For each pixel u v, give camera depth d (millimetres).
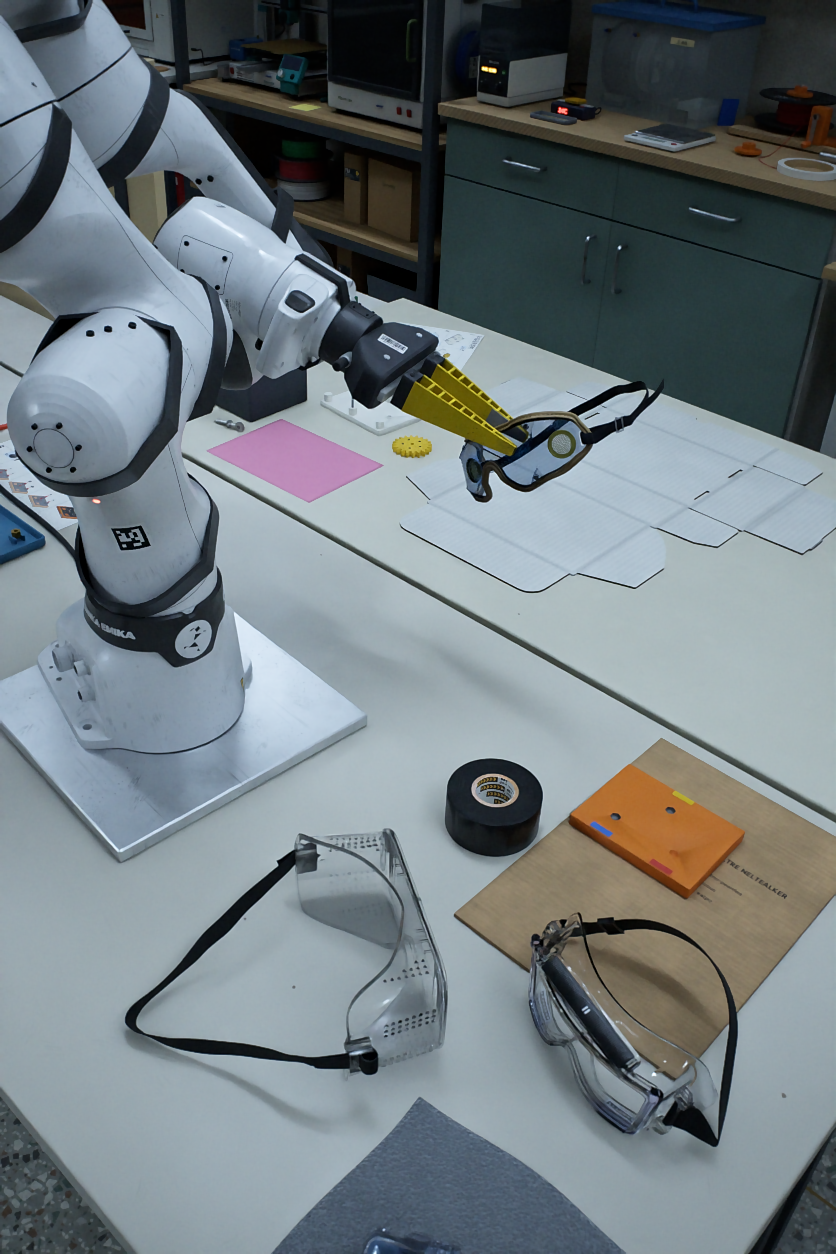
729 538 1371
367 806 986
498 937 870
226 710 1035
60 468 781
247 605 1227
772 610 1252
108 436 770
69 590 1239
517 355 1819
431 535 1352
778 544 1364
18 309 1972
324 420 1602
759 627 1225
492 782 971
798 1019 822
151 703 990
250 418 1584
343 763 1029
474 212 3134
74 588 1243
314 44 3745
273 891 905
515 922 882
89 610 970
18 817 961
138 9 4223
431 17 2933
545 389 1707
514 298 3162
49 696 1070
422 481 1460
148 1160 719
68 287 844
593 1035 733
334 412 1623
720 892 913
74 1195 1465
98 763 998
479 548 1331
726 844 940
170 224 979
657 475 1495
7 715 1046
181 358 837
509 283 3152
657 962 855
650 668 1159
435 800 995
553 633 1203
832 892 916
